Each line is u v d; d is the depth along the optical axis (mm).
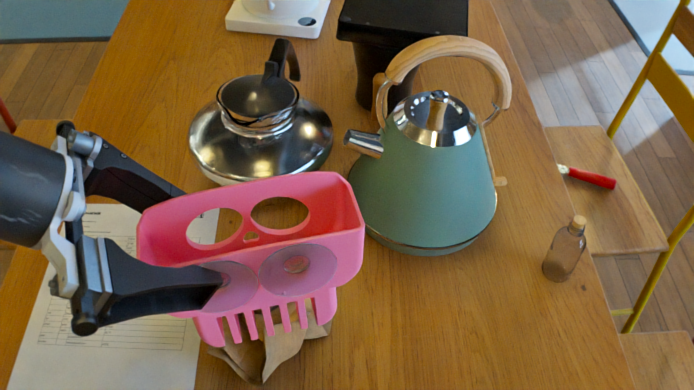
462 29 804
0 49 2380
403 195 722
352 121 945
